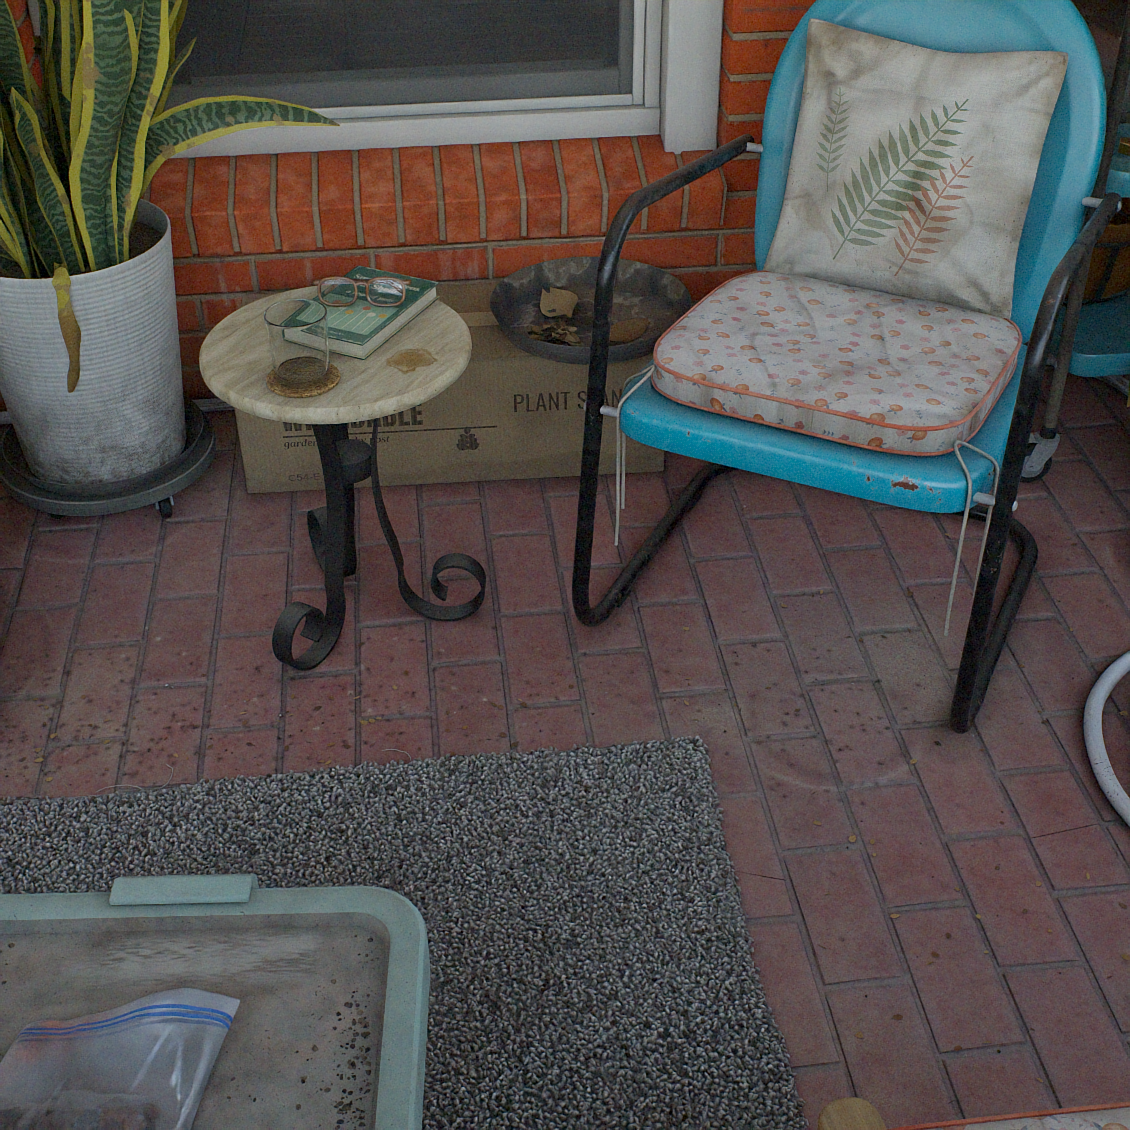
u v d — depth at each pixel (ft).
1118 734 7.005
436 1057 5.617
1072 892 6.256
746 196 9.059
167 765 6.883
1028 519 8.408
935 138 7.019
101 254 7.646
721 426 6.535
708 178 8.917
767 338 6.940
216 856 6.427
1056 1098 5.477
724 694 7.254
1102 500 8.550
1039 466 8.591
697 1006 5.780
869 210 7.165
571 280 8.982
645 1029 5.709
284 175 8.857
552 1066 5.582
